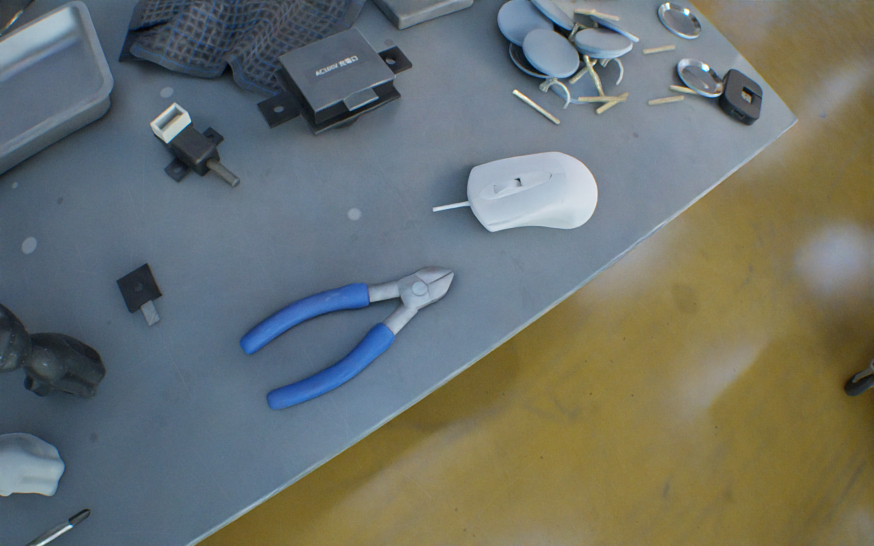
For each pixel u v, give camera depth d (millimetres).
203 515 285
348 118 371
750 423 1176
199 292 337
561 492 1037
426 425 1042
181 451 297
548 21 473
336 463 980
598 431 1101
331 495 955
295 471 307
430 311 363
